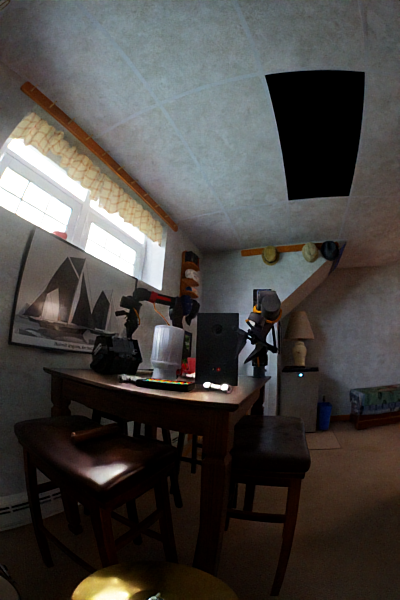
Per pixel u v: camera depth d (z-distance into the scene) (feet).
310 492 3.529
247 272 8.976
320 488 3.597
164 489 1.767
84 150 3.888
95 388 2.299
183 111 3.432
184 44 1.995
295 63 2.117
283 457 1.608
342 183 4.854
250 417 2.975
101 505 1.032
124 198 5.389
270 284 8.499
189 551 2.054
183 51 2.133
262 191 5.752
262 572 1.488
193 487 4.192
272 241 8.497
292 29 1.463
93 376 2.504
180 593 0.595
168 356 2.701
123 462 1.390
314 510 2.828
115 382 2.256
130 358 3.107
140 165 4.923
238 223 7.465
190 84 2.818
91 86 2.591
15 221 2.595
